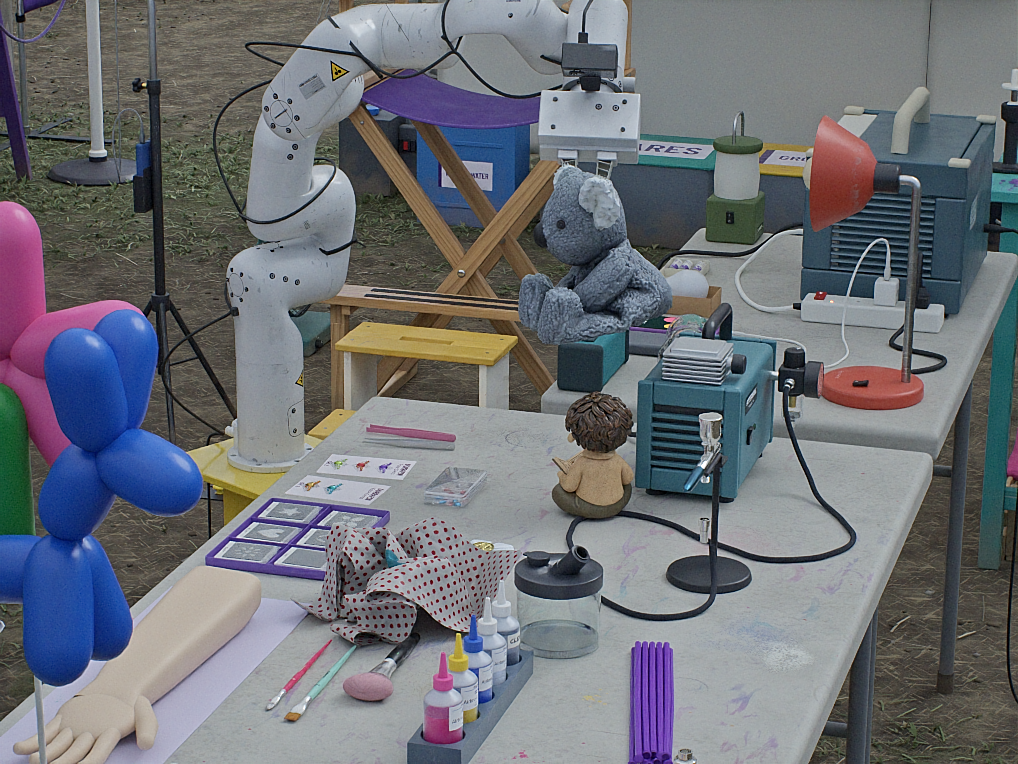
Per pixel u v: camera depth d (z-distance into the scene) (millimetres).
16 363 1723
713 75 7539
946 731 4277
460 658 2488
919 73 7368
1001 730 4283
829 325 3880
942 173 3854
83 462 1600
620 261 3082
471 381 6054
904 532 3113
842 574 2931
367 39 3371
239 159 8231
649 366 3674
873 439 3433
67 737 2457
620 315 3091
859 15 7368
